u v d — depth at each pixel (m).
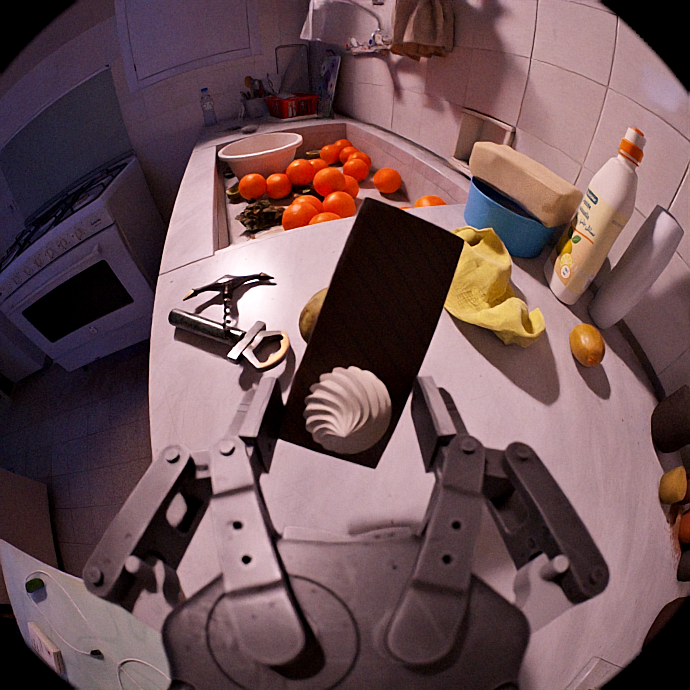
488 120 0.347
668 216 0.106
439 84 0.401
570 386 0.223
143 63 0.559
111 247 0.780
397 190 0.689
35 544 0.445
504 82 0.263
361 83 0.663
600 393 0.215
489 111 0.338
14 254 0.565
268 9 0.559
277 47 0.779
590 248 0.216
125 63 0.498
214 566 0.148
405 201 0.657
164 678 0.114
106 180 0.776
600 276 0.283
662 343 0.189
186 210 0.426
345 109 0.852
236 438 0.081
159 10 0.322
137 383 1.226
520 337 0.225
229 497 0.057
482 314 0.235
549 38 0.118
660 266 0.143
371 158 0.744
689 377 0.139
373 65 0.550
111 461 0.980
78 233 0.645
